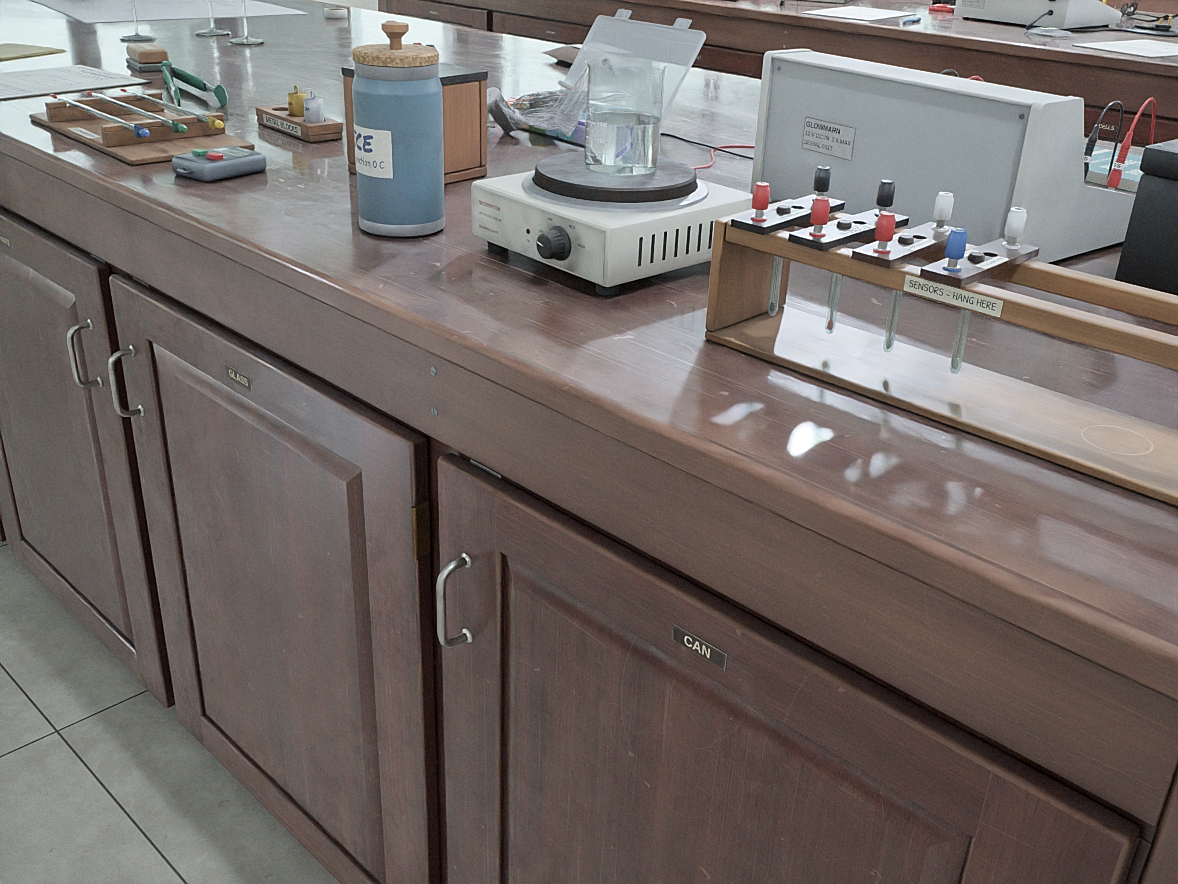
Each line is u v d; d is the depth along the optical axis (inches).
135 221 51.33
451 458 38.55
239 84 73.35
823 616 29.09
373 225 44.34
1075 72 107.28
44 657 76.01
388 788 48.76
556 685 37.45
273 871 60.67
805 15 125.07
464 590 39.81
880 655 28.14
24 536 77.33
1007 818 26.18
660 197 39.95
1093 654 23.21
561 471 34.92
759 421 30.69
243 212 46.88
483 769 42.54
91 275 55.39
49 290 60.27
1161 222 39.61
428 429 39.44
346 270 40.72
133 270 53.06
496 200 41.60
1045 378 34.18
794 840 31.47
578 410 32.35
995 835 26.57
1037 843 25.80
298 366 45.25
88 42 87.00
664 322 37.22
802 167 49.29
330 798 53.38
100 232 54.47
